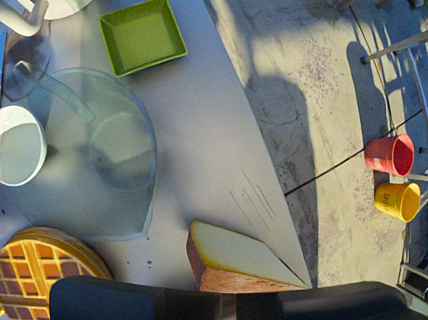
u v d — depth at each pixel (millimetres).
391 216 1450
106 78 216
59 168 210
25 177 180
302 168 1230
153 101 228
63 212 213
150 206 234
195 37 233
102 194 222
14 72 188
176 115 234
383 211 1344
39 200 205
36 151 193
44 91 200
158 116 230
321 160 1256
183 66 233
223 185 249
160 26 219
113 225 226
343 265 1362
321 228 1288
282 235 270
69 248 185
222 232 231
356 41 1289
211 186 247
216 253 165
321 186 1266
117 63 206
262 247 234
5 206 195
